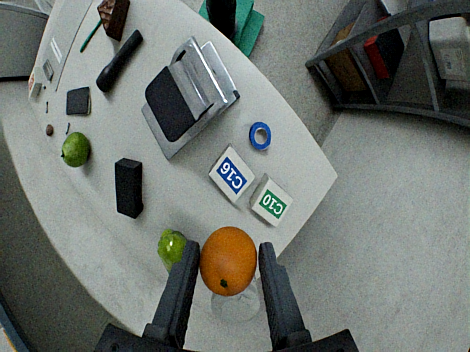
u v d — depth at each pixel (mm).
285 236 457
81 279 280
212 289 108
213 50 318
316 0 954
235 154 354
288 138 389
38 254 193
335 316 455
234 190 373
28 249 168
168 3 303
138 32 298
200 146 394
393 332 216
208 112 280
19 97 261
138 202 407
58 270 231
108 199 431
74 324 191
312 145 393
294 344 53
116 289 355
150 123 355
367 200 587
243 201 429
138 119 375
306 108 1198
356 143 814
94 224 422
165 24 318
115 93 356
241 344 520
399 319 220
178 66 264
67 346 141
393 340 200
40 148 332
